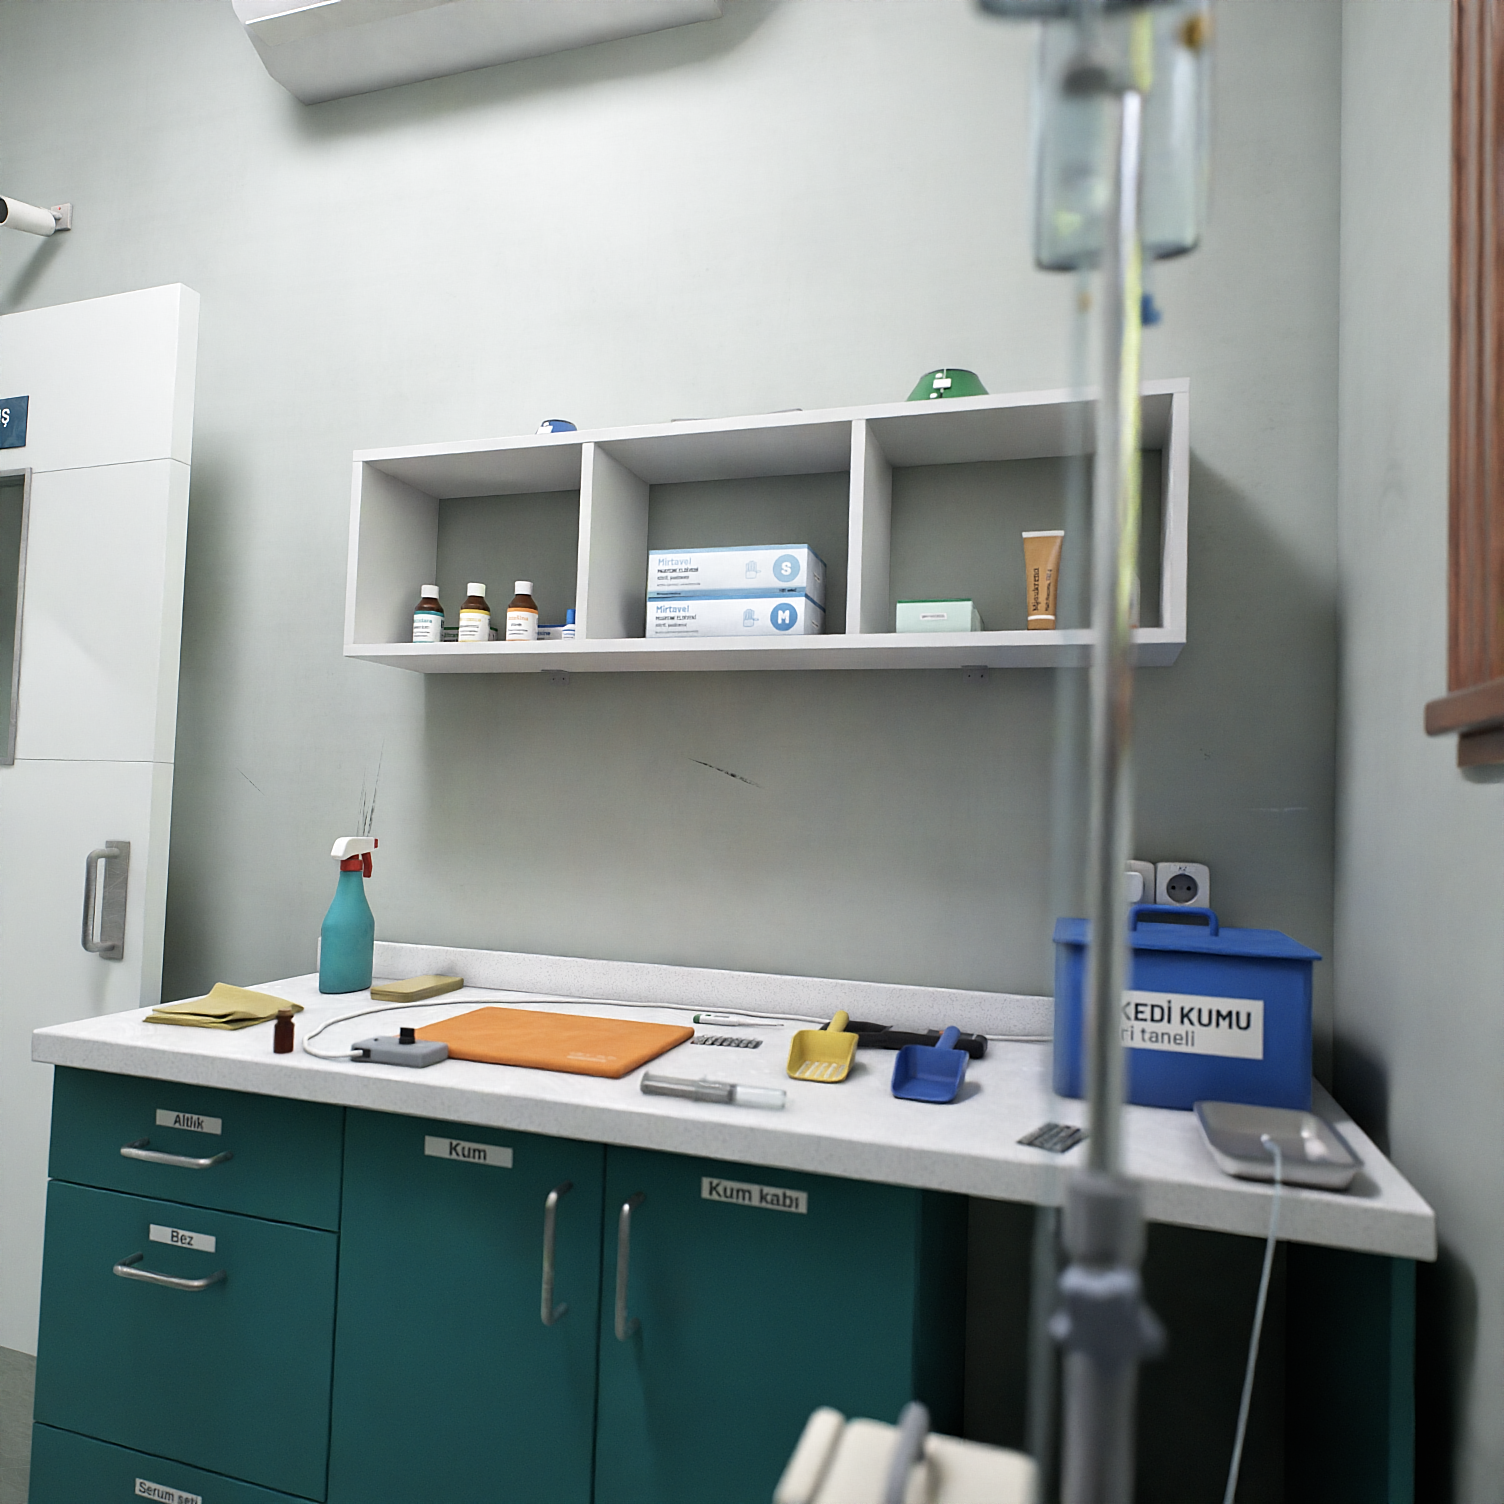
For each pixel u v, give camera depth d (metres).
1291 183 1.398
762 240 1.626
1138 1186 0.421
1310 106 1.396
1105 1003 0.425
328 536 1.851
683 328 1.660
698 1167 1.055
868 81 1.587
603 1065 1.162
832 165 1.597
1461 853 0.891
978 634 1.296
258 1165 1.220
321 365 1.874
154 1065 1.236
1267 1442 1.332
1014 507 1.488
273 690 1.871
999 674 1.483
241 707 1.890
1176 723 1.408
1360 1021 1.202
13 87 2.149
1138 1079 1.113
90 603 1.740
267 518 1.894
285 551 1.878
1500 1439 0.786
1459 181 0.881
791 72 1.626
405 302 1.825
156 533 1.698
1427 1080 0.967
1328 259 1.380
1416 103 1.058
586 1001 1.580
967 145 1.535
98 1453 1.270
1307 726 1.360
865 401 1.563
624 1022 1.389
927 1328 1.064
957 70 1.545
